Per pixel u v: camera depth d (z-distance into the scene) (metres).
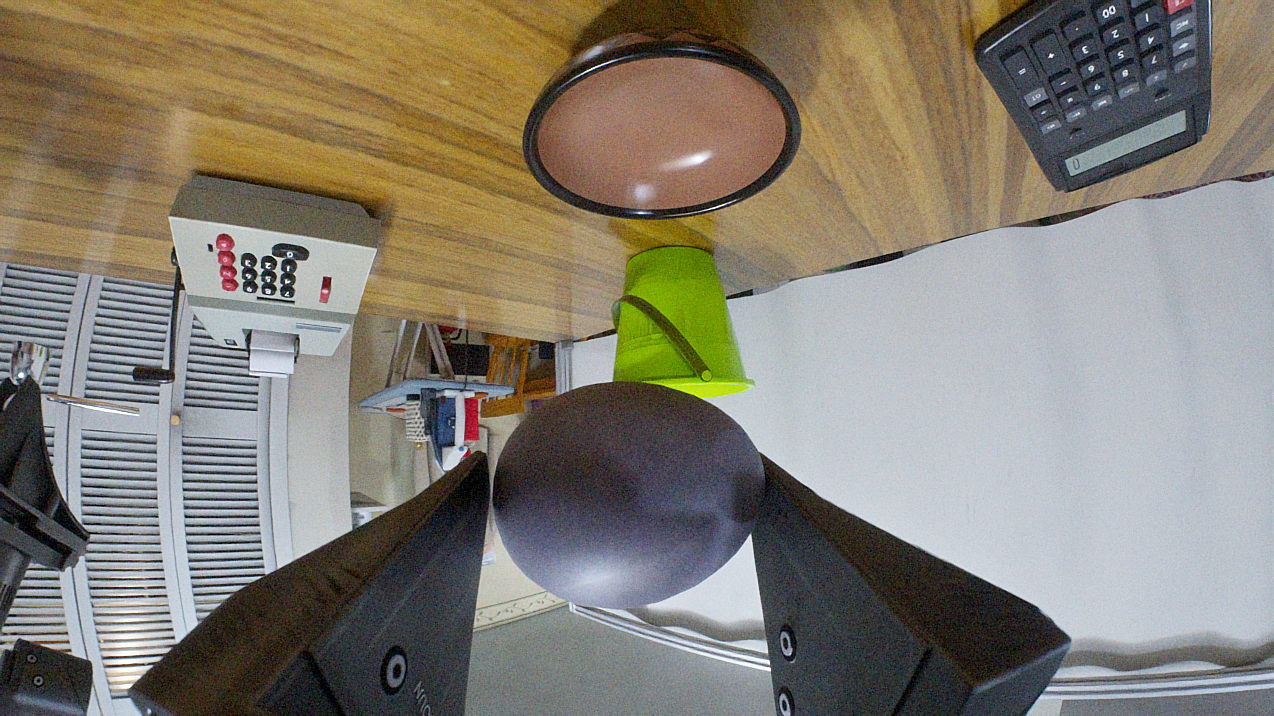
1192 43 0.073
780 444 0.589
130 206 0.200
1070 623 0.283
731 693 1.556
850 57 0.191
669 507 0.074
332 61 0.162
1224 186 0.173
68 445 0.570
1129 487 0.264
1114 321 0.293
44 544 0.104
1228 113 0.108
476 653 1.973
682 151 0.251
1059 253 0.346
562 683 1.715
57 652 0.083
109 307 0.718
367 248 0.303
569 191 0.244
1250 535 0.144
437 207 0.339
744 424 0.630
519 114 0.241
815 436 0.542
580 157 0.239
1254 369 0.160
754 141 0.223
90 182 0.153
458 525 0.081
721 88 0.195
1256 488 0.147
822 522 0.068
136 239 0.245
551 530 0.081
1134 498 0.257
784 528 0.081
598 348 0.863
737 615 0.590
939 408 0.438
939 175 0.299
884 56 0.185
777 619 0.079
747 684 1.616
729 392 0.526
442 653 0.066
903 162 0.289
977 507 0.384
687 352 0.402
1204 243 0.203
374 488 2.016
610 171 0.256
